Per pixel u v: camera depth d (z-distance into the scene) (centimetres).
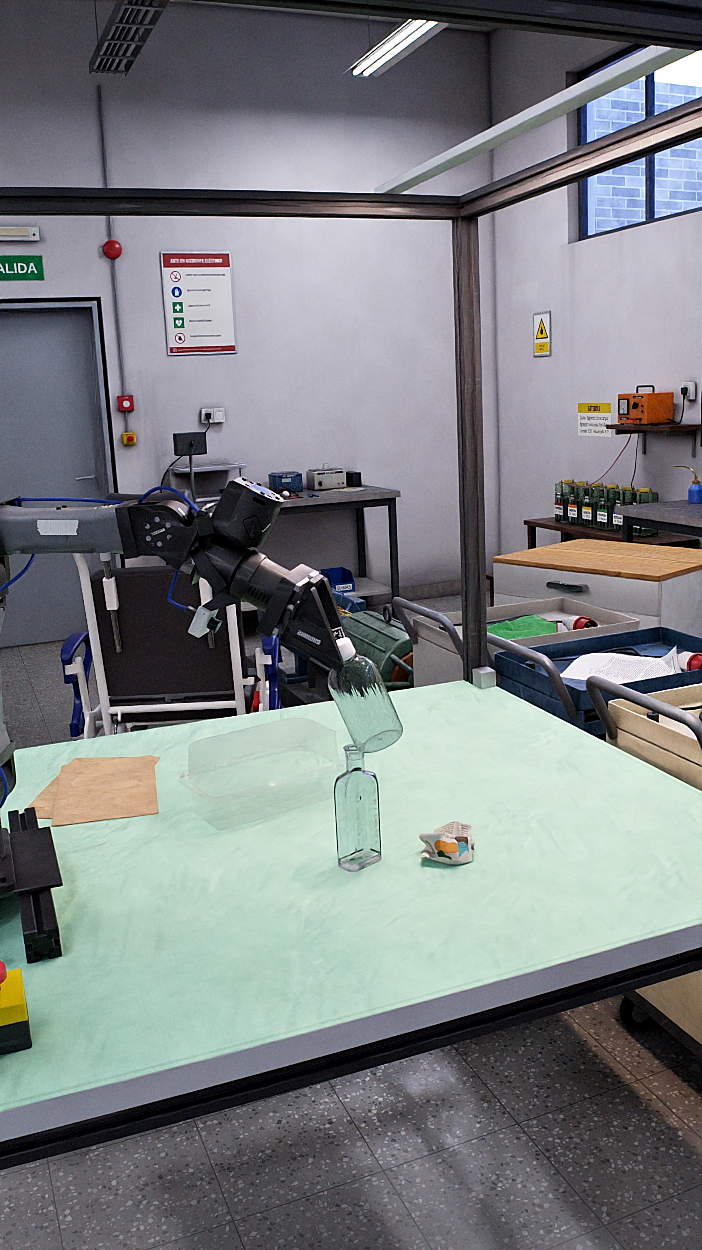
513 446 706.3
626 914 120.6
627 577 366.2
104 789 167.0
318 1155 197.5
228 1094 100.7
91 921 124.6
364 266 662.2
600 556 402.0
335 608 120.9
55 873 127.6
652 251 545.9
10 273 580.8
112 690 304.4
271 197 182.5
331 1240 176.5
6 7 552.4
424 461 705.6
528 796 157.1
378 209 190.2
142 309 613.5
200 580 288.4
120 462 626.1
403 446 697.3
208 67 600.6
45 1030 102.7
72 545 117.5
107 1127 96.5
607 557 399.0
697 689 226.8
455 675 283.7
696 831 141.8
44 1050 99.4
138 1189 190.2
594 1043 228.0
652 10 94.2
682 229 521.9
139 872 137.3
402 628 363.1
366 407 681.5
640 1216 178.2
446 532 722.7
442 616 270.0
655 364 556.5
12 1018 98.4
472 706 202.8
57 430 621.6
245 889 131.4
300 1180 191.1
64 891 132.7
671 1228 175.0
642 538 551.0
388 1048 106.9
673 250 530.5
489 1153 195.9
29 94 566.0
